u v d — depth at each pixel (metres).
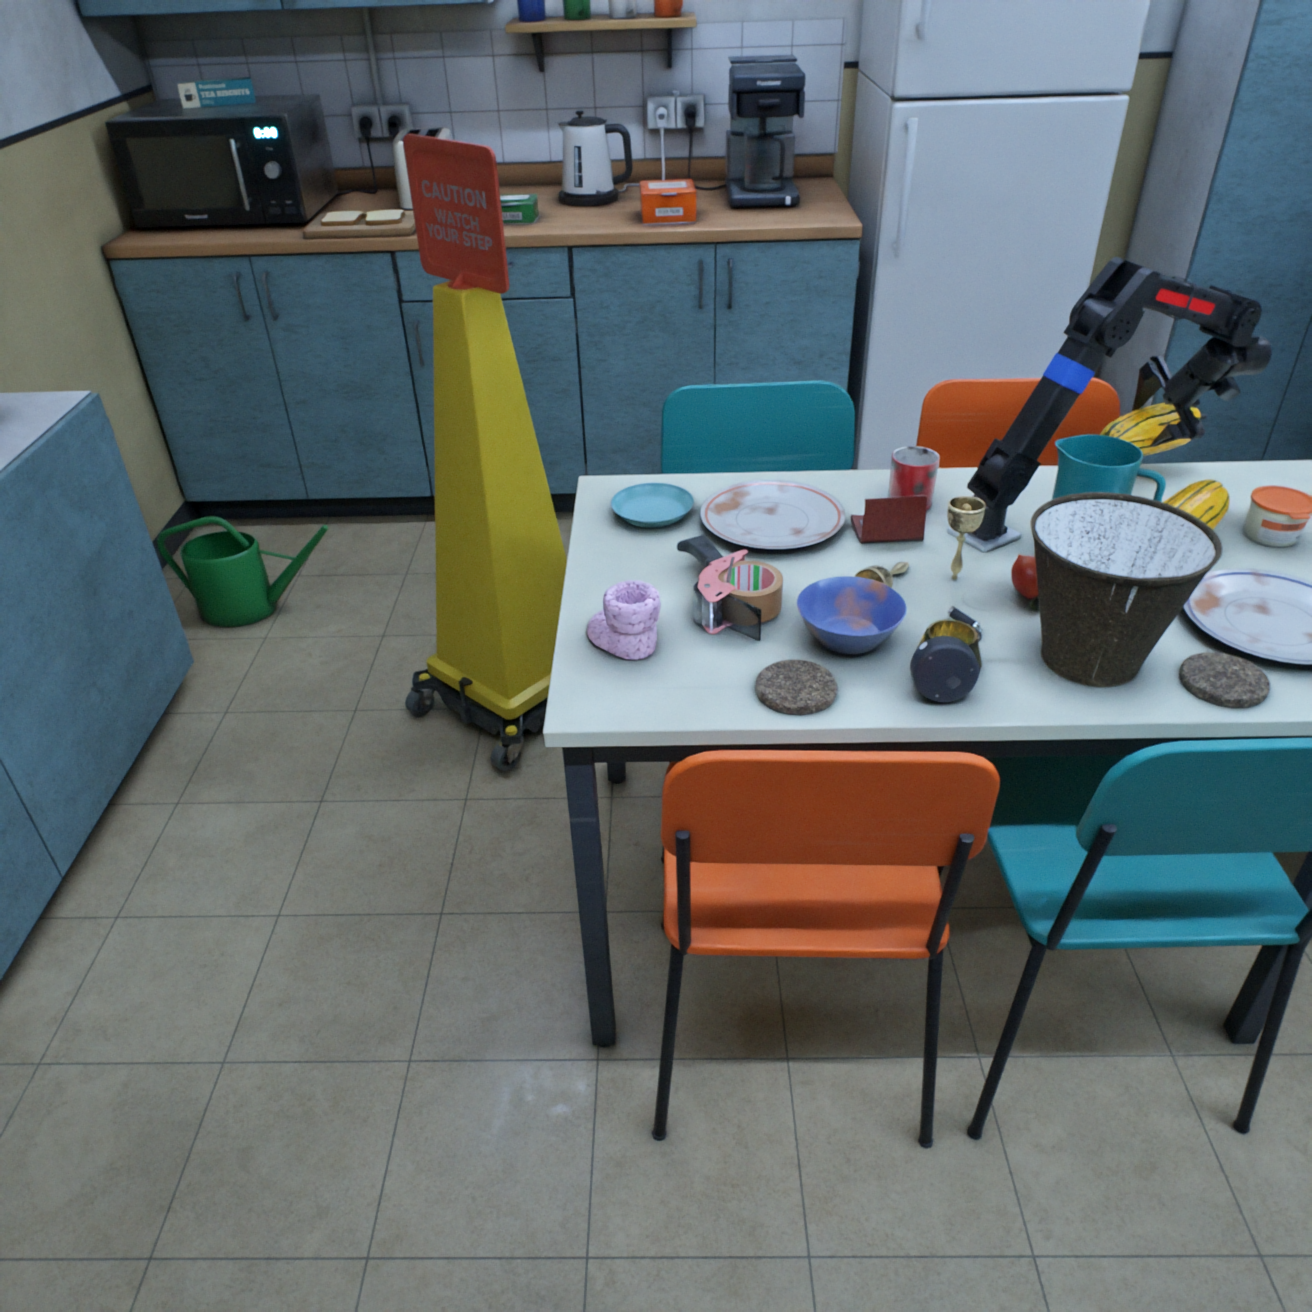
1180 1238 1.562
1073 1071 1.786
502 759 2.411
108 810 2.376
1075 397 1.640
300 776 2.450
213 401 3.178
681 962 1.491
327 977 1.987
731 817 1.252
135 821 2.344
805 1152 1.685
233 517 3.492
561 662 1.513
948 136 2.721
